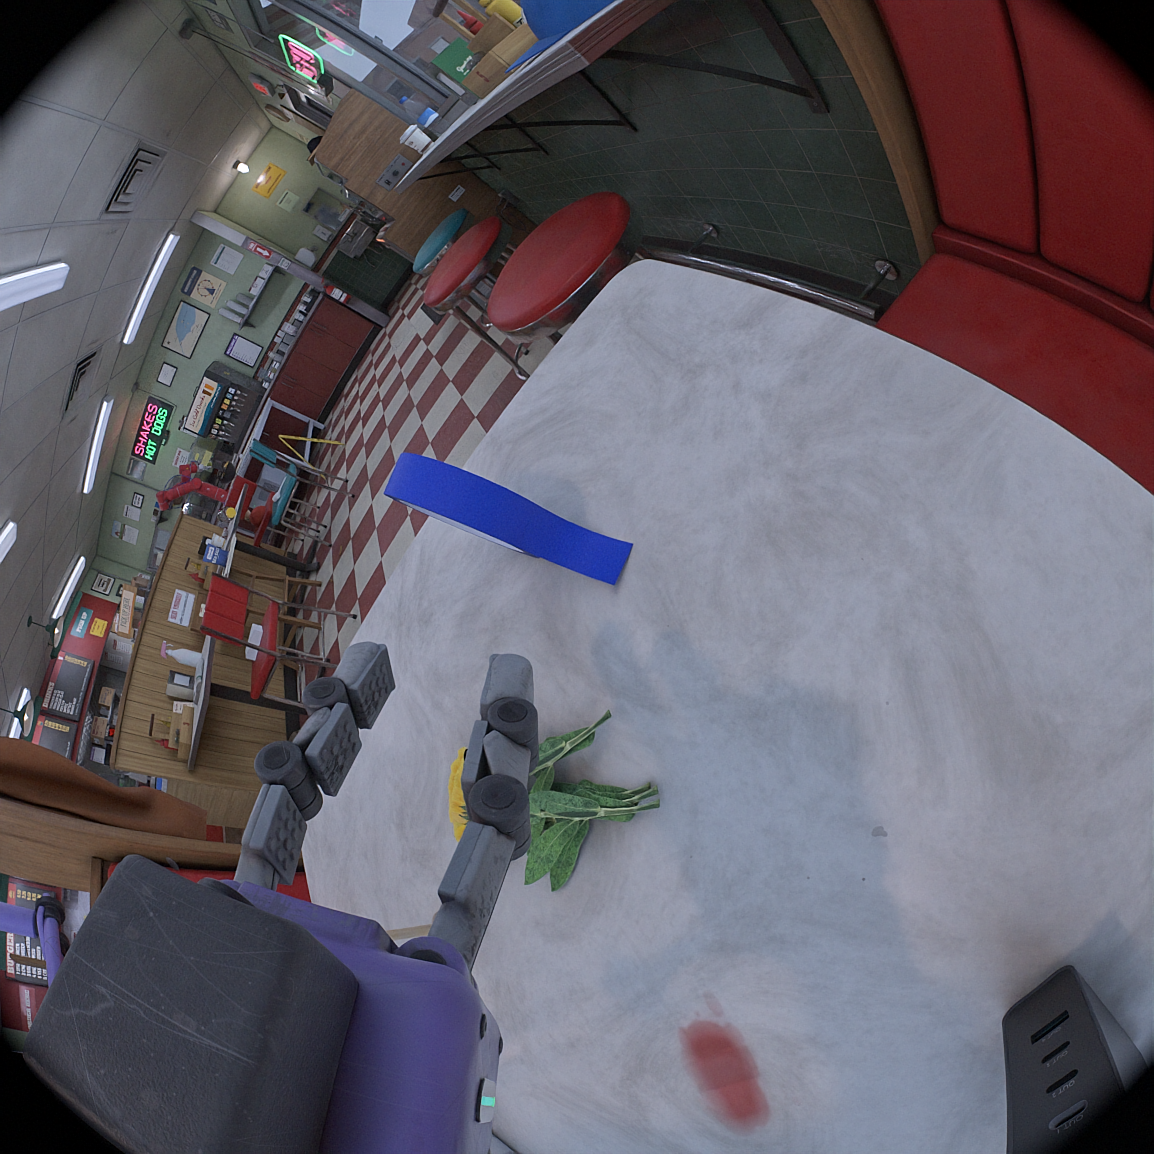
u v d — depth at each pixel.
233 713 2.381
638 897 0.178
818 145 0.560
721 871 0.160
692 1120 0.114
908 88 0.252
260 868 0.071
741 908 0.149
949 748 0.122
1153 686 0.075
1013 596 0.119
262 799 0.082
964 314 0.390
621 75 0.666
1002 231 0.319
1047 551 0.113
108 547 4.878
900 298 0.456
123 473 4.492
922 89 0.238
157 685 2.059
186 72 1.025
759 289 0.233
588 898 0.193
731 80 0.524
